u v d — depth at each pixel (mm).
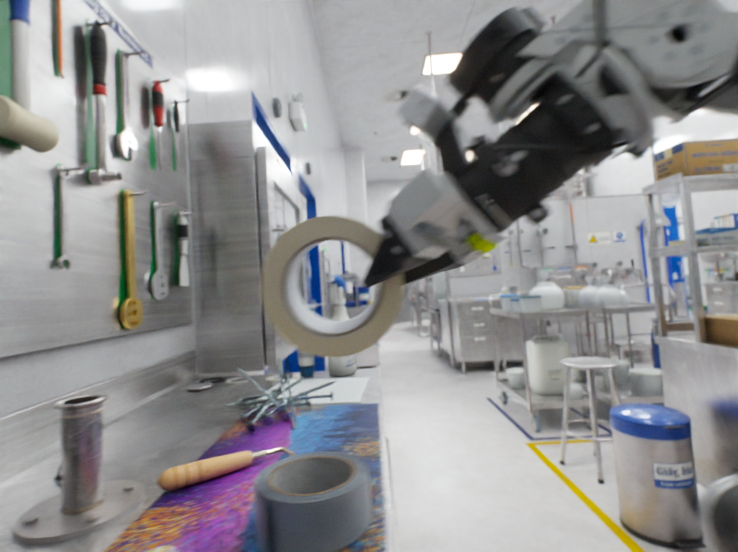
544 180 282
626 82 242
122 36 929
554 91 271
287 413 720
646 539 1728
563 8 5534
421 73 6982
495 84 285
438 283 6521
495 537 1825
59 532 404
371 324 335
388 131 9506
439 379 4934
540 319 5361
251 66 2090
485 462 2589
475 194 294
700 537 1698
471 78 293
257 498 369
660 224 5467
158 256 1005
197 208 1269
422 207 244
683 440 1702
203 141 1281
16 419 589
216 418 776
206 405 875
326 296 4574
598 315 5558
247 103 1972
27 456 602
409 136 9904
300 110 3121
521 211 290
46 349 675
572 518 1932
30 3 617
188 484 490
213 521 415
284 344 1377
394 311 334
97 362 796
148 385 934
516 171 277
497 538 1817
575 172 286
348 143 10124
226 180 1272
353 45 6079
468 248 352
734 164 1915
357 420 707
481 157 292
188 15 1337
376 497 443
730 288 5917
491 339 5111
